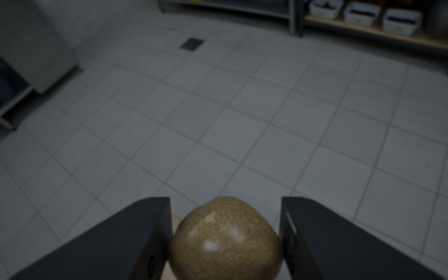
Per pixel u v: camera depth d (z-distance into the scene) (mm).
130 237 82
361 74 1657
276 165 1391
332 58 1800
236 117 1640
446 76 1510
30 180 1686
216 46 2148
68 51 2175
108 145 1722
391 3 1792
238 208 103
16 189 1663
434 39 1477
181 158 1538
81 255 71
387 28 1582
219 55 2062
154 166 1543
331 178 1283
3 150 1950
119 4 2977
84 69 2407
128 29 2712
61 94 2239
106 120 1878
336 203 1203
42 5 2304
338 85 1637
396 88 1532
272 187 1321
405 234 1051
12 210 1560
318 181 1288
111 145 1717
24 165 1789
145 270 77
